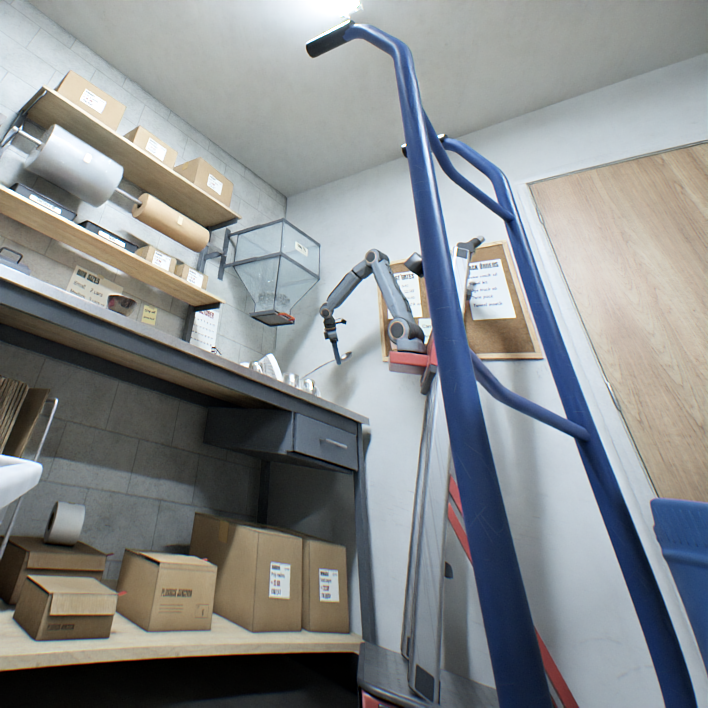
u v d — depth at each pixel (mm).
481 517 265
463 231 2429
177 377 2038
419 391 2139
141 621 1301
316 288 2942
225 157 3298
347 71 2532
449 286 355
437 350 333
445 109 2633
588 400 1718
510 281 2114
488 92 2479
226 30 2448
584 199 2099
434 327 343
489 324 2076
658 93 2140
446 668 1626
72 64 2577
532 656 232
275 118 2951
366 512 1964
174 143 2954
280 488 2365
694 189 1853
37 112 2164
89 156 2000
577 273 1958
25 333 1776
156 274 2170
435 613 1266
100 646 1120
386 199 2939
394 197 2900
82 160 1977
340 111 2796
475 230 2384
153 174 2436
